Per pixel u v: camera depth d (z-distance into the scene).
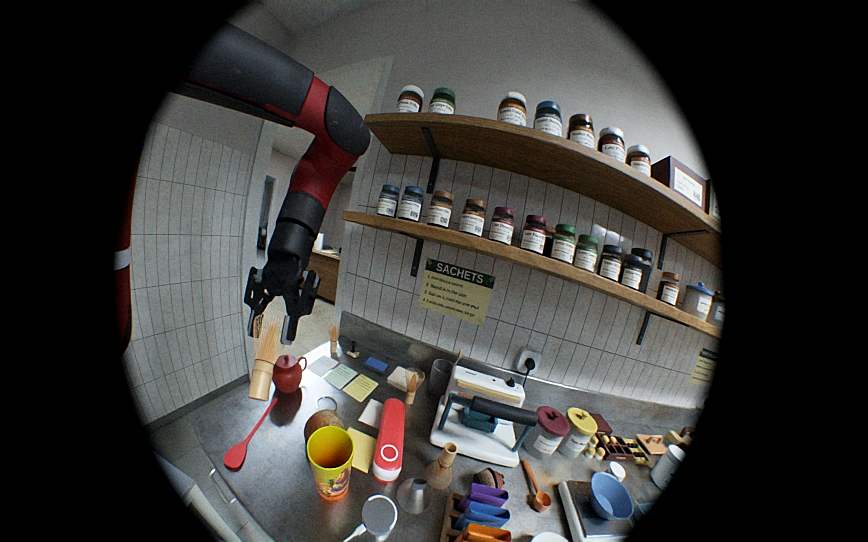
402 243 0.721
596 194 0.462
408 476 0.328
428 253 0.697
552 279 0.582
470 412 0.478
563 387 0.580
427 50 0.590
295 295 0.260
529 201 0.576
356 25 0.657
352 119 0.227
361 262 0.780
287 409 0.391
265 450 0.272
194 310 0.779
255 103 0.141
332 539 0.178
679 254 0.393
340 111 0.206
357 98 1.582
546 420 0.410
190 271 0.729
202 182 0.683
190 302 0.749
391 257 0.739
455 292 0.683
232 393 1.050
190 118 0.488
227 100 0.118
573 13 0.364
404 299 0.743
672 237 0.390
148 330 0.496
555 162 0.420
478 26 0.510
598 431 0.456
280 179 3.451
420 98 0.518
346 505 0.239
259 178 1.028
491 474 0.302
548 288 0.589
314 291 0.265
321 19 0.684
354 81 0.776
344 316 0.811
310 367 0.570
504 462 0.362
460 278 0.673
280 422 0.349
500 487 0.285
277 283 0.251
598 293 0.532
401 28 0.600
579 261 0.431
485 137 0.438
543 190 0.557
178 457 0.458
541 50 0.460
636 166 0.331
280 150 3.117
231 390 1.069
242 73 0.106
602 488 0.234
